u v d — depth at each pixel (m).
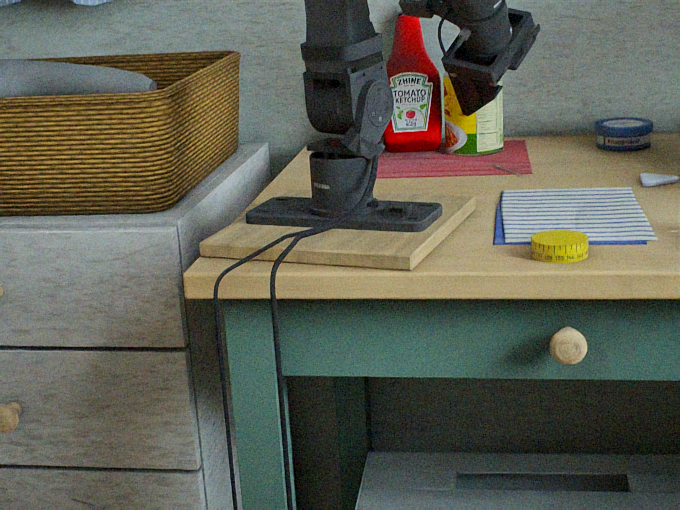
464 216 1.117
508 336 1.011
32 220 1.225
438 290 0.968
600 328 0.994
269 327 1.036
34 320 1.230
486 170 1.327
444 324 1.018
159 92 1.179
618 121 1.425
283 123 1.588
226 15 1.555
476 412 1.671
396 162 1.400
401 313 1.022
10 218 1.239
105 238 1.186
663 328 0.984
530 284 0.952
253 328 1.039
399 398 1.686
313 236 1.042
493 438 1.679
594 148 1.414
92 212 1.229
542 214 1.121
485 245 1.033
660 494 1.433
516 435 1.672
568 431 1.656
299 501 1.768
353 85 1.036
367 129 1.047
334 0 1.016
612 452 1.654
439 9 1.288
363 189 1.068
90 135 1.193
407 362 1.035
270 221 1.088
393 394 1.685
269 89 1.577
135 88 1.446
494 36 1.265
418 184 1.281
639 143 1.387
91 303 1.212
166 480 1.263
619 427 1.640
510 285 0.956
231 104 1.472
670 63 1.475
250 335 1.042
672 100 1.488
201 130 1.333
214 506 1.308
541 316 1.000
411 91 1.436
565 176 1.277
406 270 0.974
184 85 1.243
